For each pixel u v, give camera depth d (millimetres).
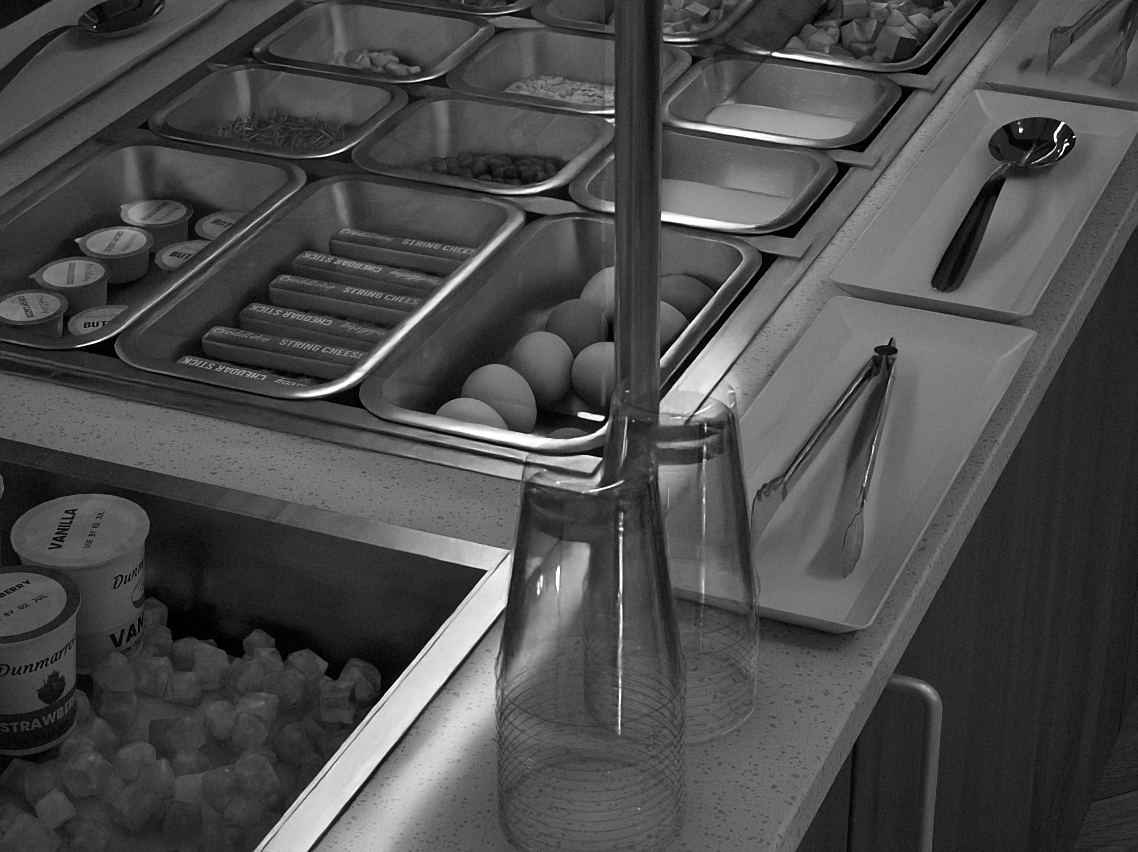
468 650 1338
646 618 1366
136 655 1450
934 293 1693
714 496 1455
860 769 1454
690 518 1429
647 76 1296
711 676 1319
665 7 2252
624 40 1289
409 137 1969
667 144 1936
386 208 1859
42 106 1994
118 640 1429
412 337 1639
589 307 1720
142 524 1424
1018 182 1851
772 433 1525
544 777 1245
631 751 1263
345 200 1862
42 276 1806
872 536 1426
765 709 1293
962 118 1931
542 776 1245
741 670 1323
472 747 1267
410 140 1971
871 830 1514
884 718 1489
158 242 1890
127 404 1580
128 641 1436
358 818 1218
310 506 1467
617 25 1289
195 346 1712
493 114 1987
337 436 1539
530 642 1347
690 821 1214
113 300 1833
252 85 2060
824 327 1629
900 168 1890
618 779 1243
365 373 1597
